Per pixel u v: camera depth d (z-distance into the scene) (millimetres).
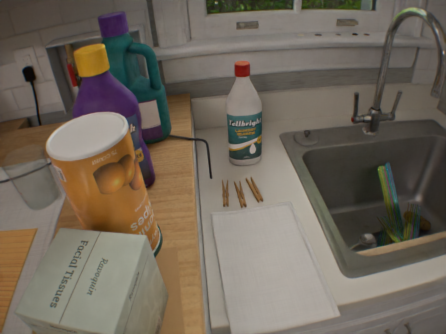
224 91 924
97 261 289
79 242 308
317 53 866
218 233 623
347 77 943
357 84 963
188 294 395
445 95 975
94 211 350
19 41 726
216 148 879
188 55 798
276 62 869
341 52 871
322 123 963
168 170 611
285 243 598
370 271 530
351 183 953
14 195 568
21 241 467
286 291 514
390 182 906
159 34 774
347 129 925
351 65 905
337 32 868
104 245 305
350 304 492
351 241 904
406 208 991
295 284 524
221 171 795
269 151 855
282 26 852
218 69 861
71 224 502
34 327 254
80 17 724
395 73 952
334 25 865
